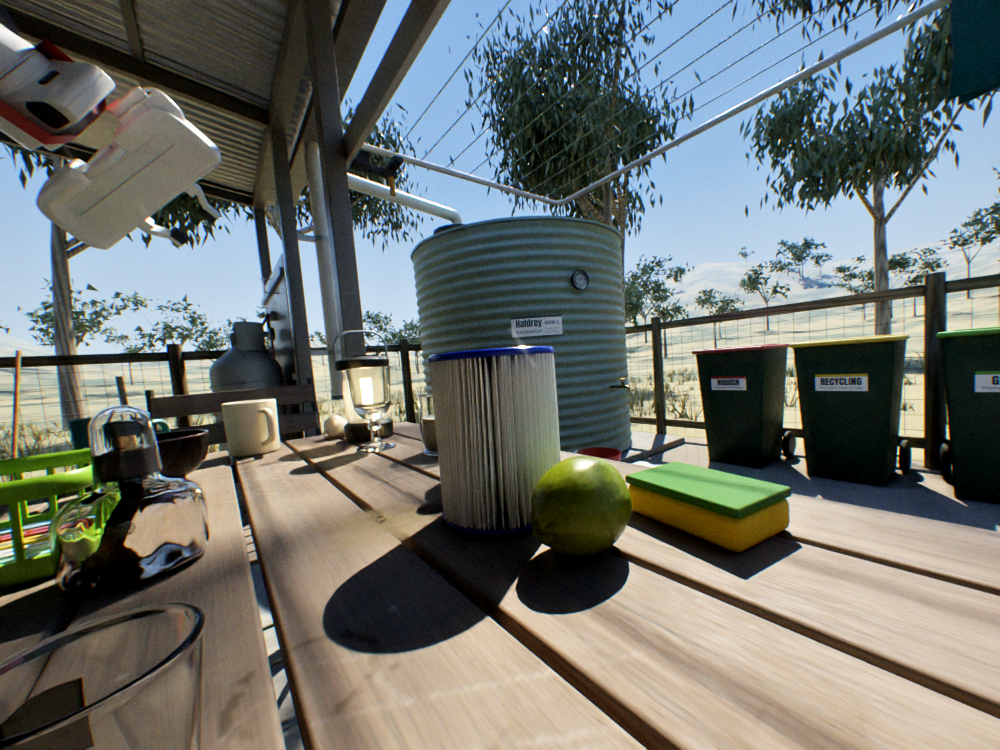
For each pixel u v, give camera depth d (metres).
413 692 0.153
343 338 1.450
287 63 1.727
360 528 0.320
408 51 0.979
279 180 2.203
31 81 0.372
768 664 0.153
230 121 2.285
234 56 1.843
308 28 1.383
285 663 0.185
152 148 0.457
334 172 1.413
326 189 1.419
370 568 0.253
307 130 2.203
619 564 0.235
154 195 0.482
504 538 0.282
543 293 2.692
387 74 1.089
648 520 0.293
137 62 1.846
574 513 0.223
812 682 0.144
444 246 2.802
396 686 0.156
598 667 0.158
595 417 2.876
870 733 0.123
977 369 1.825
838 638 0.165
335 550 0.283
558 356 2.740
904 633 0.164
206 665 0.176
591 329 2.826
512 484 0.279
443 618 0.197
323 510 0.371
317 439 0.806
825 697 0.137
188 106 2.167
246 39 1.756
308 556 0.277
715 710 0.135
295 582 0.243
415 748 0.130
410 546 0.295
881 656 0.154
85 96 0.376
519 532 0.282
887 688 0.139
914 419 3.874
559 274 2.699
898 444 2.506
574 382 2.771
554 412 0.310
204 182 2.972
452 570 0.244
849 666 0.149
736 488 0.263
